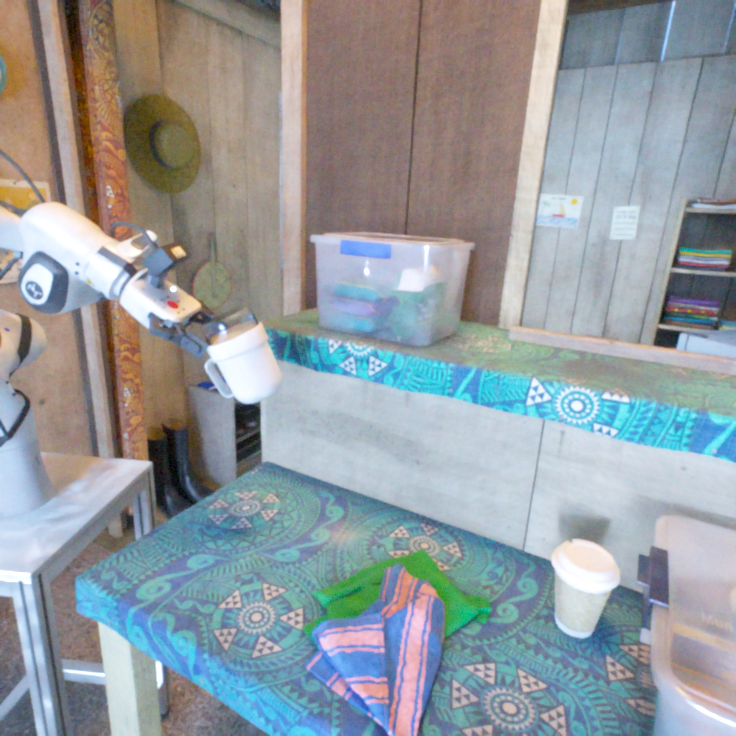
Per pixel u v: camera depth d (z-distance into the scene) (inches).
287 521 40.31
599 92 136.31
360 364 39.01
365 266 53.10
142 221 88.30
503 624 31.32
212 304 105.07
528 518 38.03
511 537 38.57
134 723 36.17
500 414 36.59
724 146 126.68
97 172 74.85
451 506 40.51
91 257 32.36
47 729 39.79
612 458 33.52
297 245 55.45
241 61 100.97
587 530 35.53
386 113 48.06
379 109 48.30
